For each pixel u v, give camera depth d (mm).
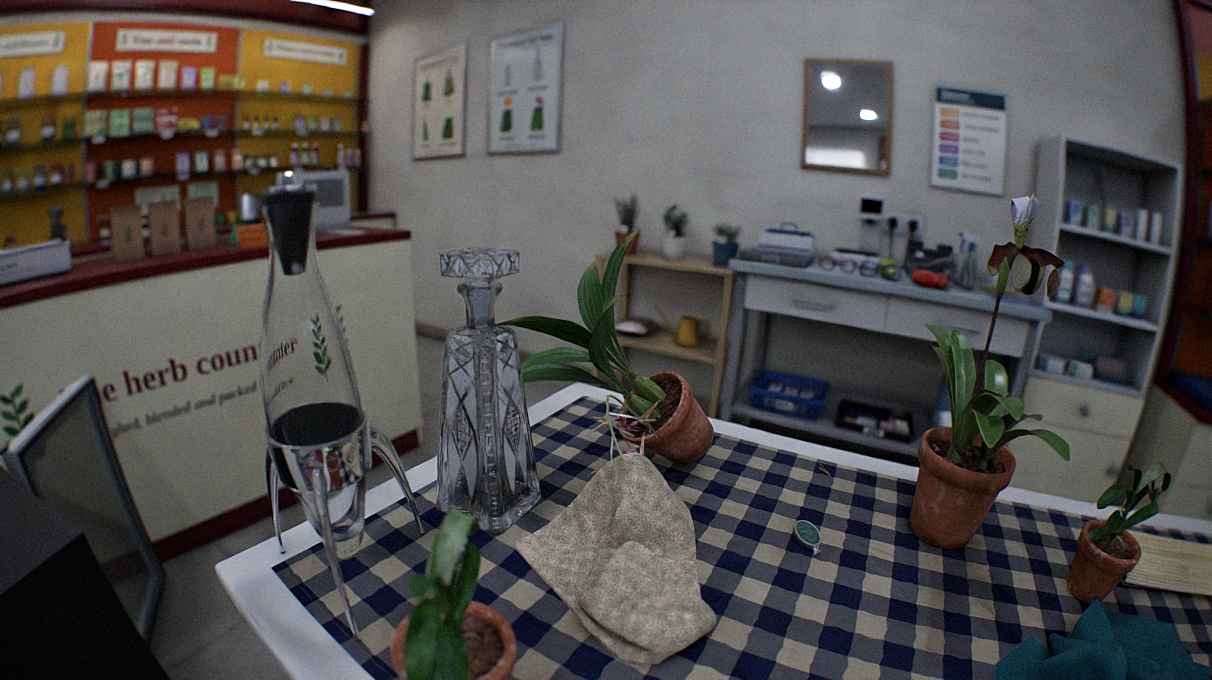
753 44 1883
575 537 421
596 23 2270
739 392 1920
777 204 1998
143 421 1022
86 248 1765
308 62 2956
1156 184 954
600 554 388
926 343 1743
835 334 1965
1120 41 957
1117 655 158
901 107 1609
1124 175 1098
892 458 1887
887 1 1515
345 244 1536
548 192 2657
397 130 3286
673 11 2039
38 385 747
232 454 1277
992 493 341
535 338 2924
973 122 1447
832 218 1877
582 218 2569
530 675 282
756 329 2167
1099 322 1269
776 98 1891
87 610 356
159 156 2242
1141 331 1060
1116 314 1070
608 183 2440
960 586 323
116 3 1671
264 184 2917
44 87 1474
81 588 357
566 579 374
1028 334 1135
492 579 374
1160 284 945
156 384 1053
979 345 1226
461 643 211
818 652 288
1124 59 970
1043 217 1269
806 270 1487
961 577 334
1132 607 216
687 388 520
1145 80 931
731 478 533
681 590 338
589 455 583
